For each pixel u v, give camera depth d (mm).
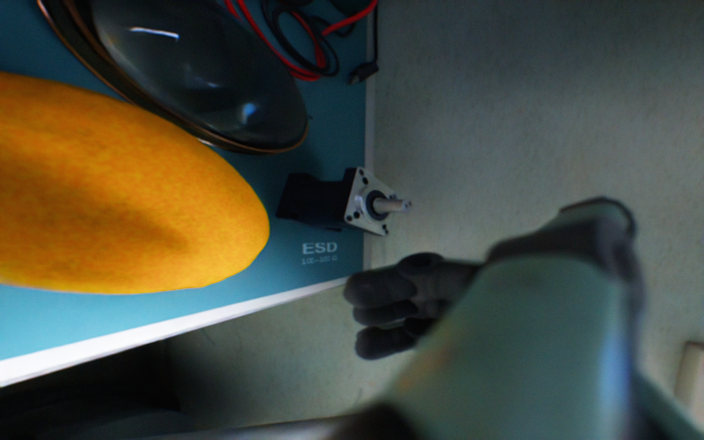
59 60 79
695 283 308
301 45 164
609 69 306
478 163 362
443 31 354
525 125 339
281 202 158
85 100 54
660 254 314
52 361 84
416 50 367
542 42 322
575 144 325
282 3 147
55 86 52
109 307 94
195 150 72
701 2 276
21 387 462
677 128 295
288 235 168
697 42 281
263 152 137
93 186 53
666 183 304
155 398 523
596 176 323
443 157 375
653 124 301
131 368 600
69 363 88
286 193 159
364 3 184
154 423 421
